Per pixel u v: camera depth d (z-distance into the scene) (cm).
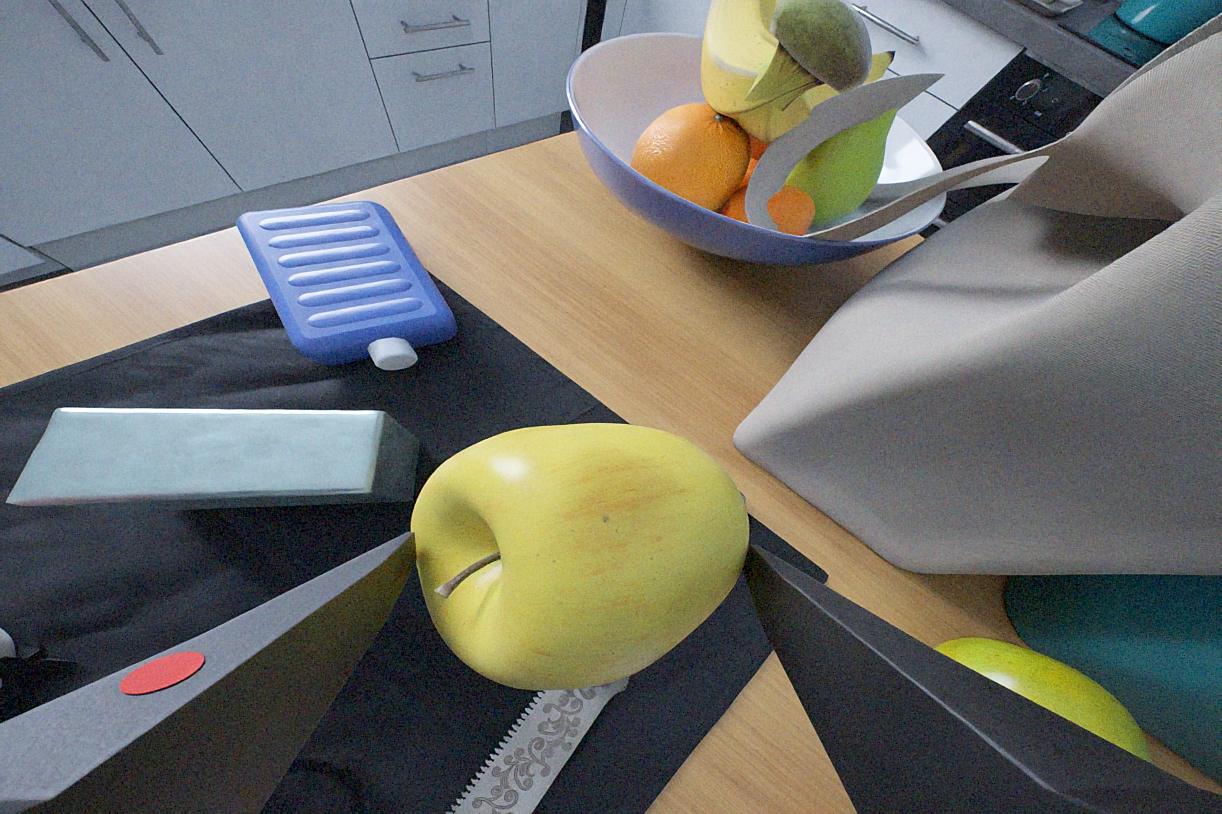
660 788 16.8
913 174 29.5
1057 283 19.2
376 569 7.2
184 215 112.2
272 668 5.3
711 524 7.8
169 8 76.9
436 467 20.5
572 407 23.5
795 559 22.4
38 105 76.9
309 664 5.9
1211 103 9.9
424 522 8.8
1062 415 12.2
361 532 18.6
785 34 15.2
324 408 20.6
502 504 6.7
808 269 33.5
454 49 114.3
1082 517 15.3
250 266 23.3
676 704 18.2
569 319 26.3
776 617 8.0
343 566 7.2
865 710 5.9
